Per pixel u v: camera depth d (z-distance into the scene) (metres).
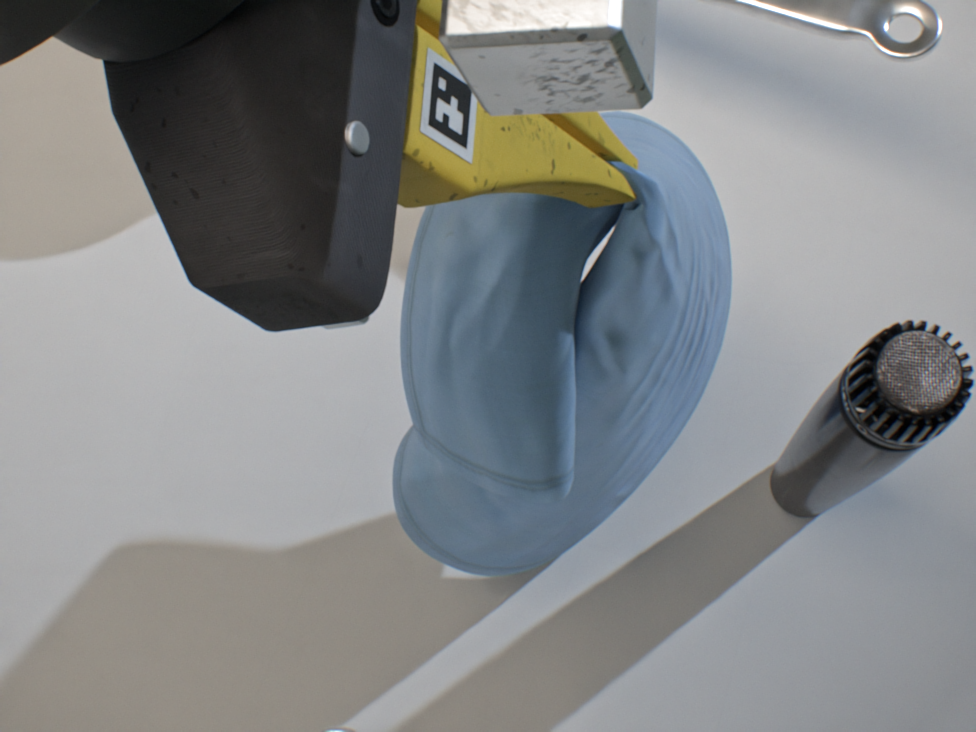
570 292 0.434
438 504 0.559
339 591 0.652
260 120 0.300
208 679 0.642
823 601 0.654
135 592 0.651
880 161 0.708
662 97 0.715
